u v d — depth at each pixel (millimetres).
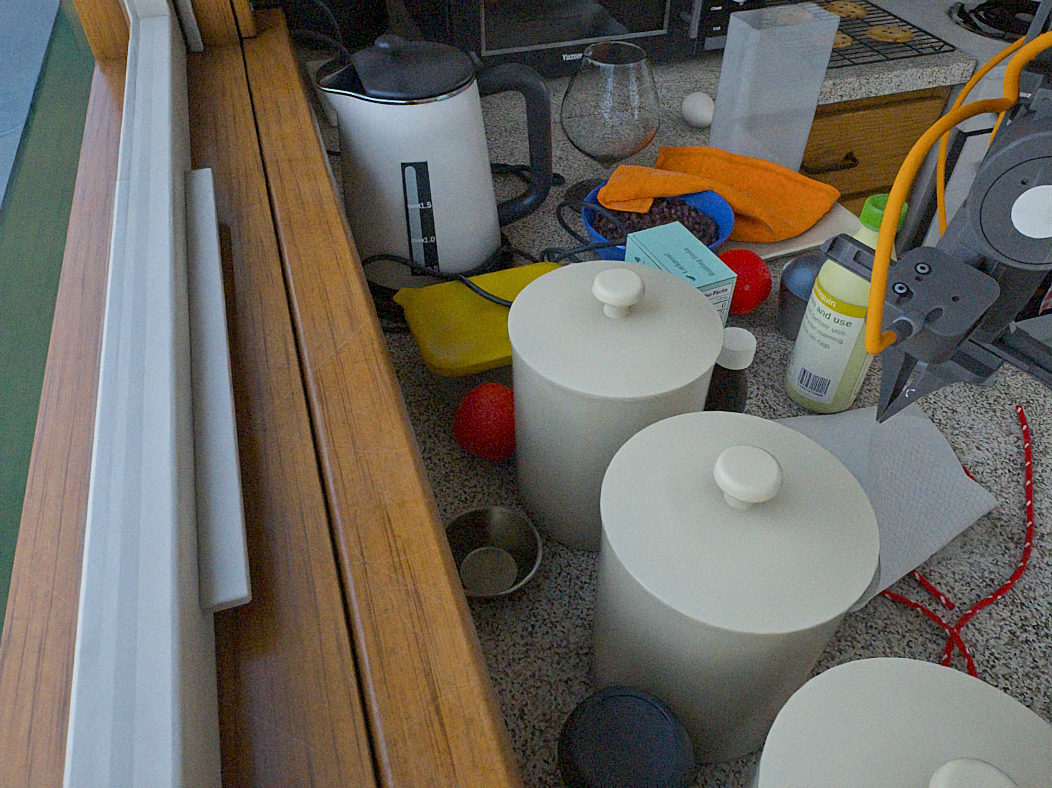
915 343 385
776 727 313
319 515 320
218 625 284
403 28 1339
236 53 673
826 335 621
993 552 575
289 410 363
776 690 398
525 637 525
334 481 332
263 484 331
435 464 634
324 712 261
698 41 1200
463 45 1088
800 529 374
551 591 550
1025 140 331
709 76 1198
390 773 247
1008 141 343
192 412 331
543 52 1132
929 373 468
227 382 344
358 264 453
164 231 393
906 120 1299
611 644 432
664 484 394
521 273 707
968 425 668
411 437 355
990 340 427
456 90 650
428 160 669
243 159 537
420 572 300
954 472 551
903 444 540
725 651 363
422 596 293
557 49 1136
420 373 712
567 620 534
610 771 362
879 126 1289
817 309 619
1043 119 347
